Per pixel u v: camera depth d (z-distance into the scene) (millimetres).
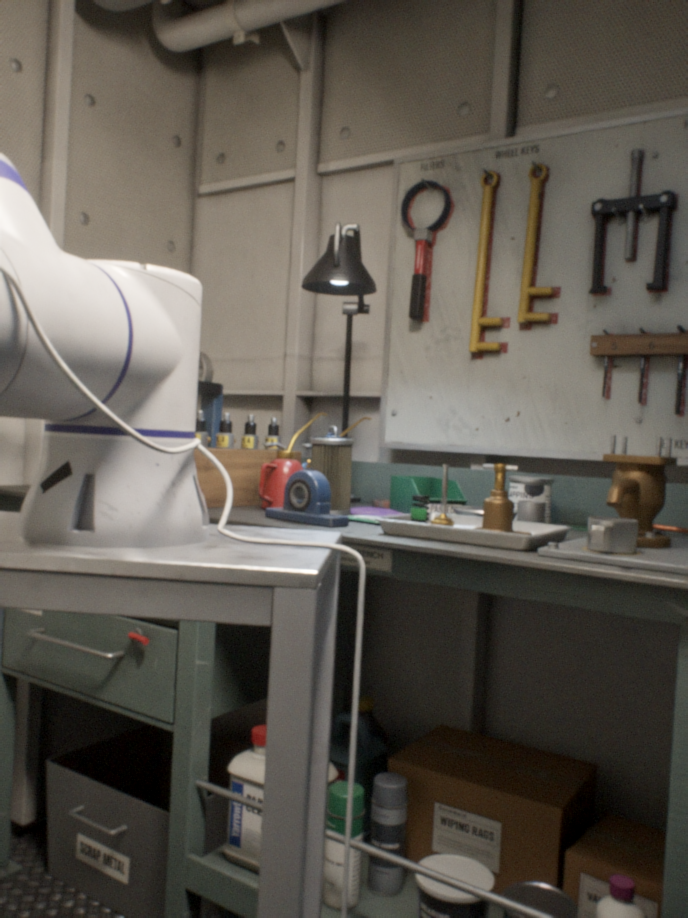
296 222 2087
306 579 704
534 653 1783
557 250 1661
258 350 2243
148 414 804
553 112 1746
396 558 1237
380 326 2021
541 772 1504
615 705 1683
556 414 1657
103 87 2090
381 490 1911
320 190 2124
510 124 1786
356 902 1380
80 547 766
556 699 1754
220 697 1606
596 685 1706
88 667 1641
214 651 1583
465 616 1802
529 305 1693
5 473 1950
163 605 714
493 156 1744
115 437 792
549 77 1753
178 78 2305
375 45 2006
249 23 1931
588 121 1701
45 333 635
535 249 1687
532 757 1576
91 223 2083
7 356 606
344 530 1311
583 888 1308
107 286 729
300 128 2084
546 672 1767
